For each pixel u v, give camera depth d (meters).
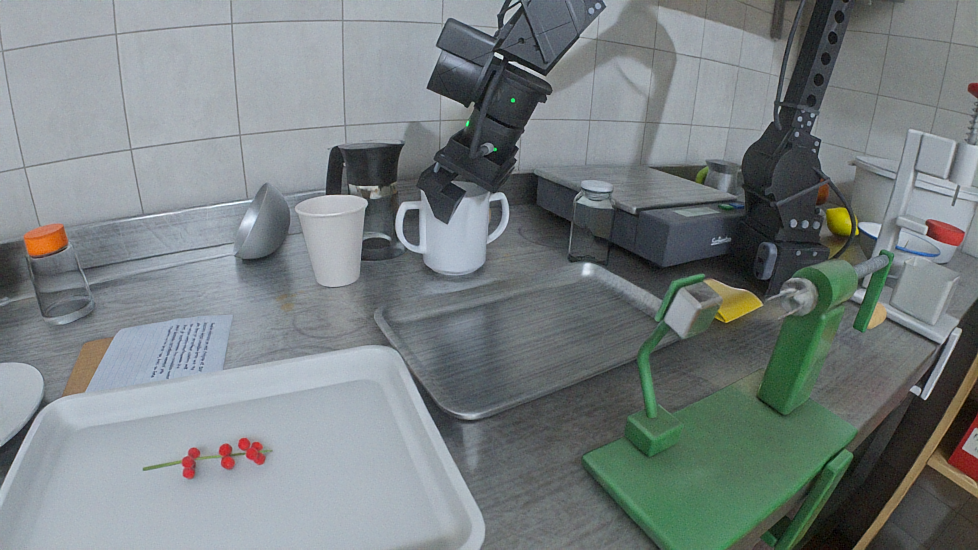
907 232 0.666
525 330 0.446
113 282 0.498
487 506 0.266
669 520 0.244
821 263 0.291
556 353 0.413
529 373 0.385
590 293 0.524
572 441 0.319
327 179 0.592
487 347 0.418
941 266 0.707
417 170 0.735
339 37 0.593
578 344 0.428
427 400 0.353
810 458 0.283
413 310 0.456
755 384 0.362
